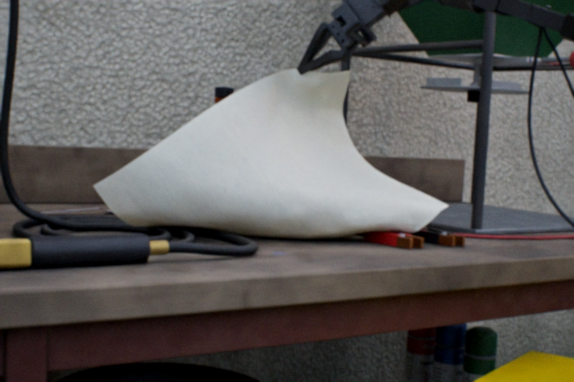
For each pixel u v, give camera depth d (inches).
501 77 87.11
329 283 37.59
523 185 90.45
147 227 45.95
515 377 44.28
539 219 63.41
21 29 59.46
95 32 62.56
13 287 30.18
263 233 46.02
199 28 67.34
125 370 48.15
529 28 60.15
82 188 60.14
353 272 38.32
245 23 69.65
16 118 59.85
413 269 40.34
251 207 44.41
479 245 49.22
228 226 45.27
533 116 90.41
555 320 95.60
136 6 64.18
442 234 48.32
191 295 33.76
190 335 35.03
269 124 46.89
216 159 44.09
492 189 87.79
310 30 73.31
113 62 63.57
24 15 59.49
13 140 59.87
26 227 45.64
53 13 60.65
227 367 71.60
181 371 48.88
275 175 45.16
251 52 70.21
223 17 68.45
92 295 31.41
